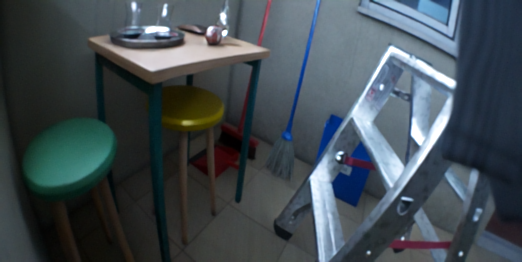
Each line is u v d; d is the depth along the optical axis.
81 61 0.640
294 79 1.456
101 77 0.622
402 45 1.105
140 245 0.751
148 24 0.896
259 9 1.447
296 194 0.907
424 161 0.387
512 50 0.081
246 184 1.244
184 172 0.745
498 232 1.181
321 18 1.284
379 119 1.265
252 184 1.253
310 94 1.431
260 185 1.261
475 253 0.994
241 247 0.897
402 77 1.147
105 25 0.695
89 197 0.799
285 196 1.231
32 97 0.468
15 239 0.136
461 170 1.062
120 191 0.930
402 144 1.227
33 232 0.323
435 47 1.012
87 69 0.675
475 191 0.406
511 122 0.089
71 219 0.685
